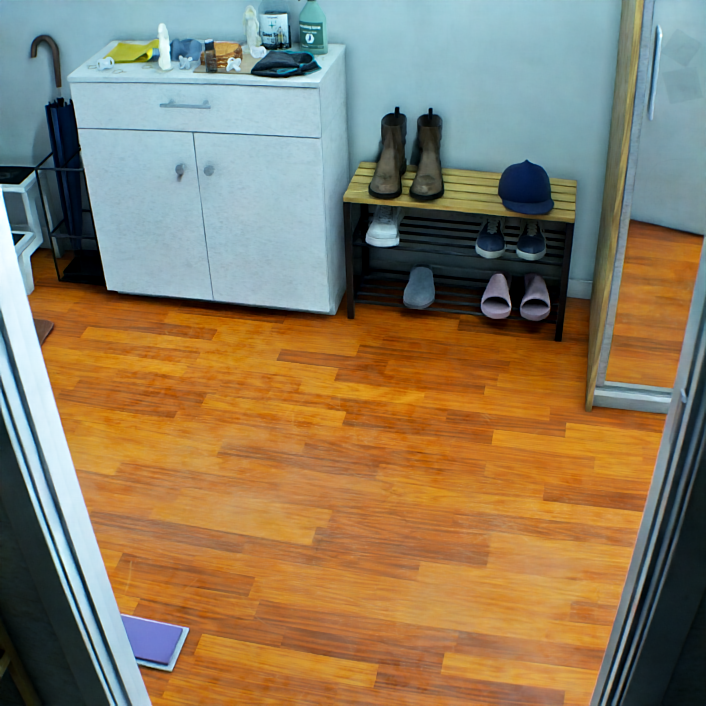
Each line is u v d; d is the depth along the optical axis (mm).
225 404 2883
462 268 3321
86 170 3013
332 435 2760
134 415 2851
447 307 3257
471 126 3002
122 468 2668
